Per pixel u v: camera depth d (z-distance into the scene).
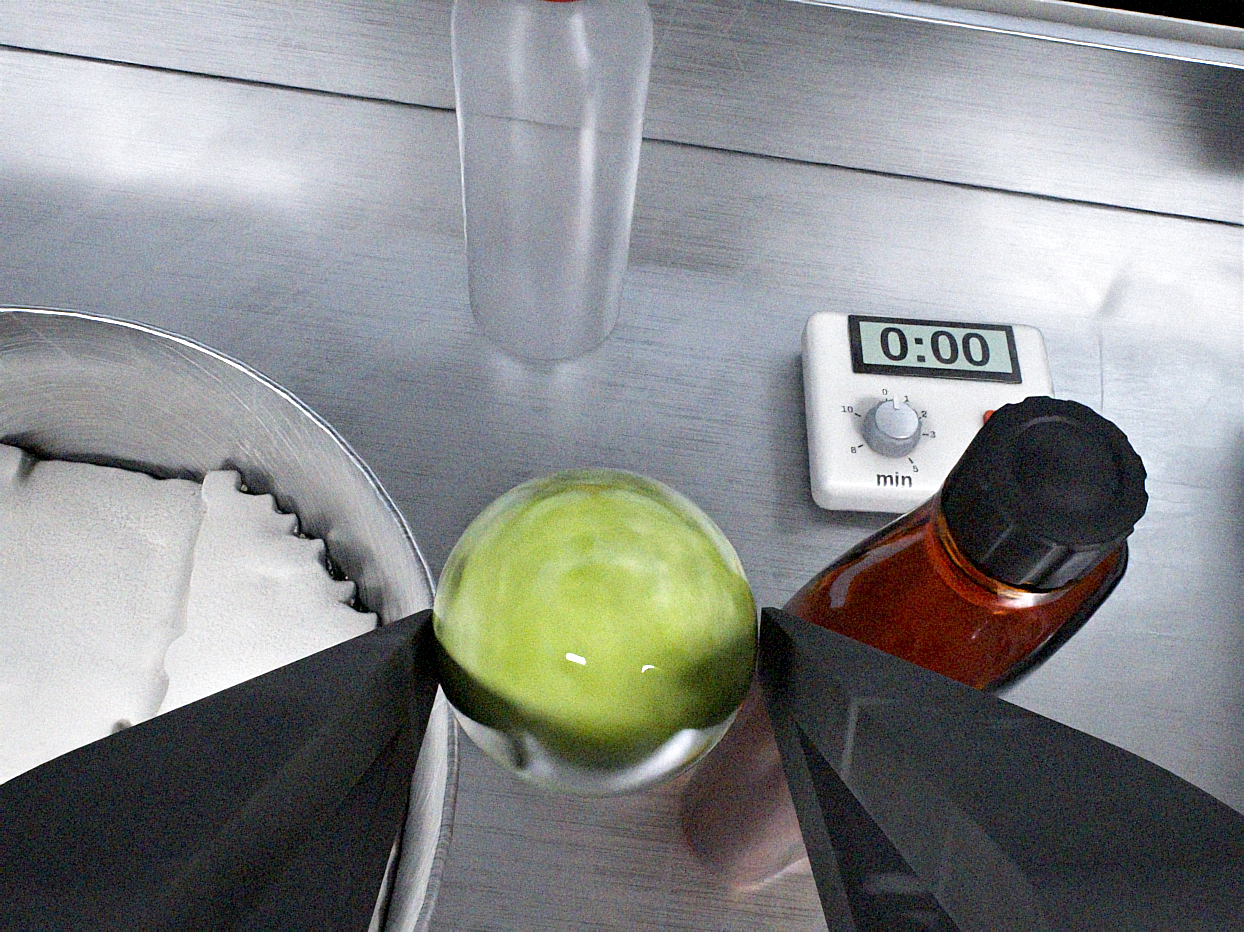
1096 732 0.399
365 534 0.312
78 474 0.344
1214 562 0.438
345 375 0.441
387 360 0.446
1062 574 0.198
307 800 0.096
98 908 0.068
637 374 0.455
